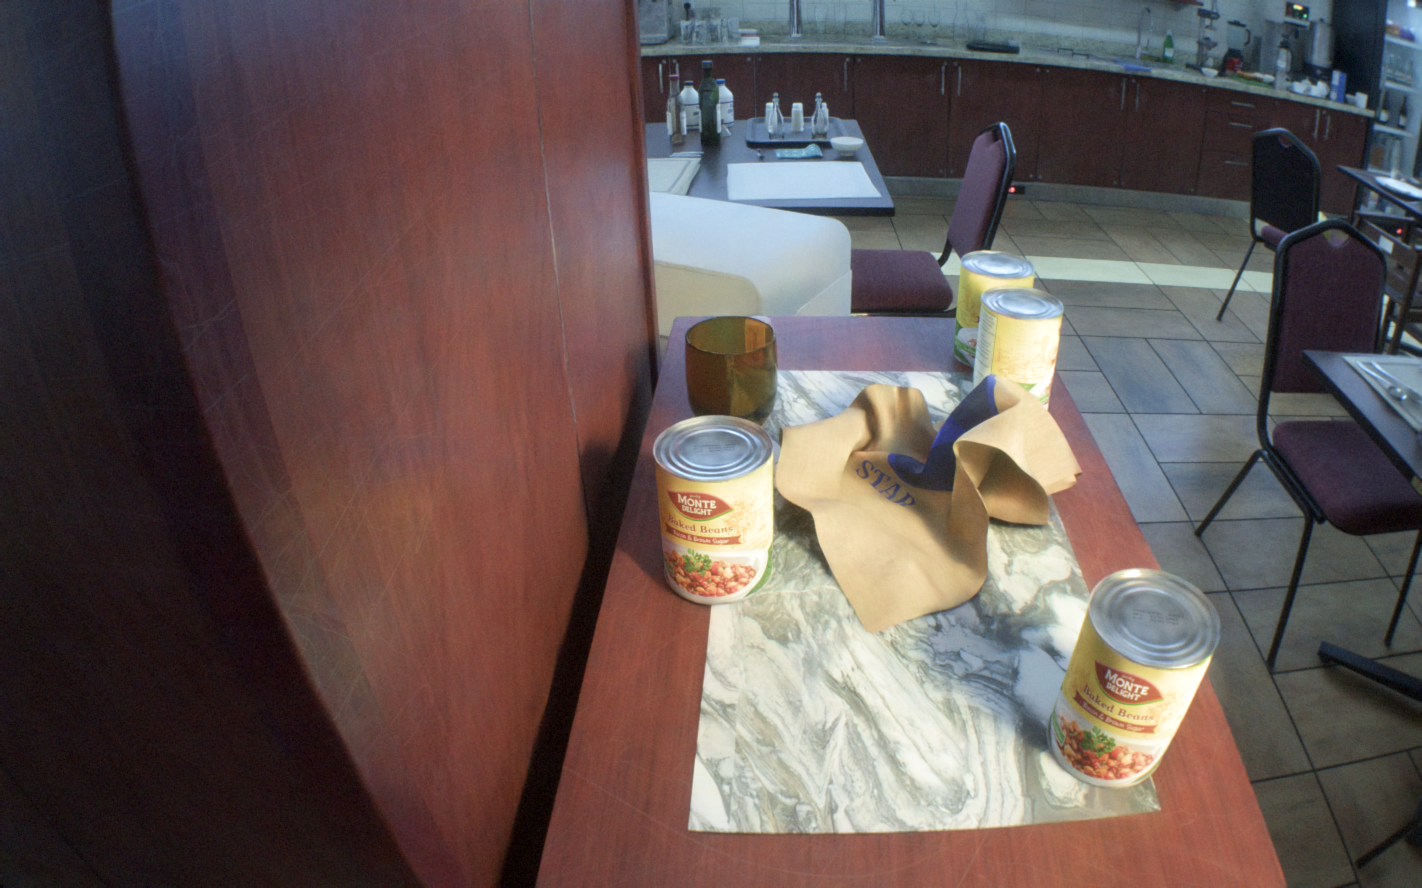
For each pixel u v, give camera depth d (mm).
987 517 561
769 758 462
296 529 236
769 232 1681
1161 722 389
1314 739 1505
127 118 150
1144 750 401
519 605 491
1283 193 2852
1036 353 721
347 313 283
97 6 134
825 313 1722
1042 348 719
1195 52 4733
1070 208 4722
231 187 207
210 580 220
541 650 535
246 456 210
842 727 479
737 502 532
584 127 637
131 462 209
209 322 191
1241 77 4321
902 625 548
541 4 499
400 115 315
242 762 286
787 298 1567
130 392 186
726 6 4928
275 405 238
